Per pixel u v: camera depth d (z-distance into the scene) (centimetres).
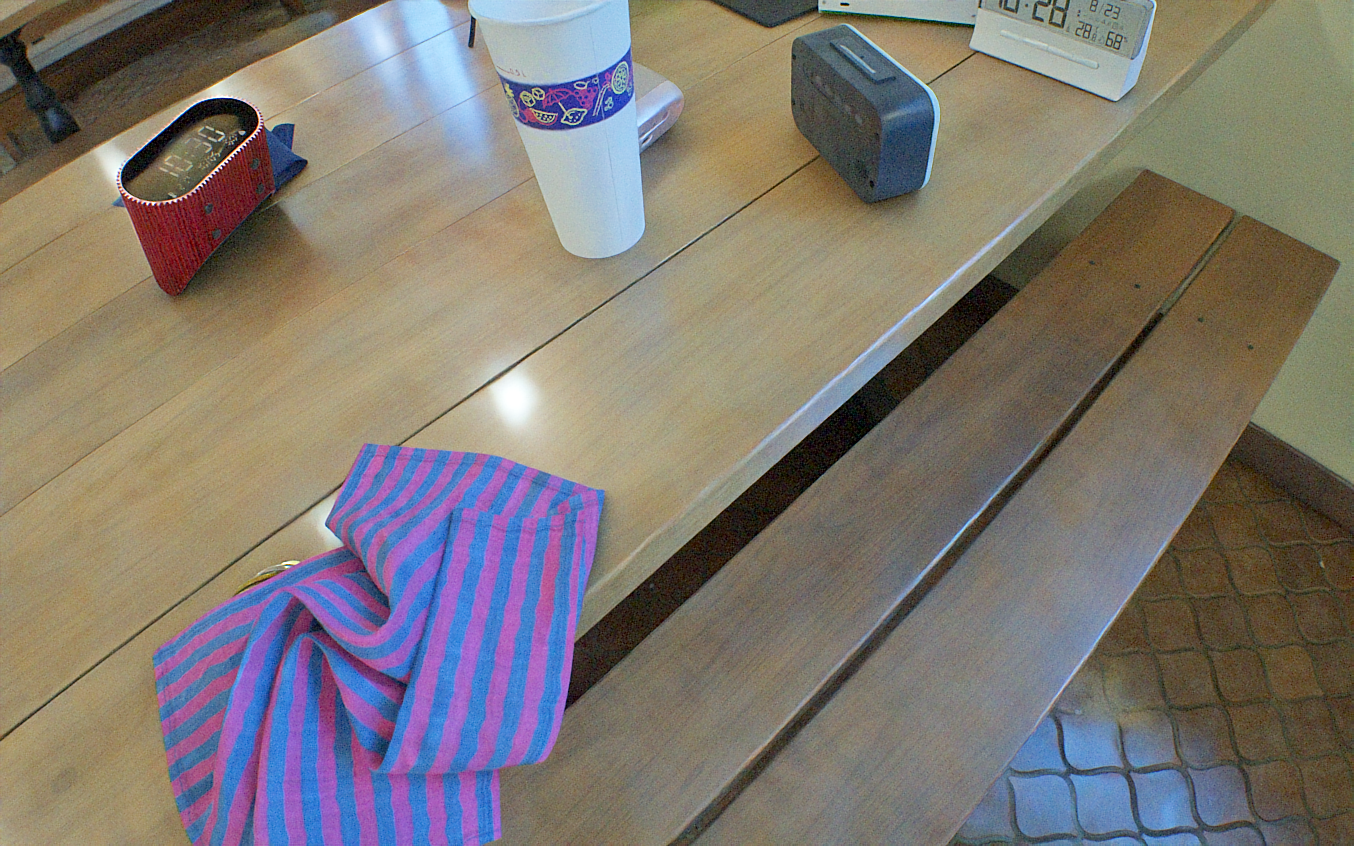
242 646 33.9
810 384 41.7
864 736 57.1
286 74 74.5
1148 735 94.0
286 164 60.3
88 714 33.0
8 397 48.0
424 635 31.6
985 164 52.8
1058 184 50.8
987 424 74.1
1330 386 99.0
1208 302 81.4
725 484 38.8
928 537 67.1
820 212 51.0
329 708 31.6
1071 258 87.8
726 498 39.8
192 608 36.4
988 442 72.8
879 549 66.9
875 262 47.4
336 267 52.6
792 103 56.8
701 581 115.1
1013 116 56.4
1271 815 85.1
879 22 68.0
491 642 32.6
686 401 41.8
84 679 34.2
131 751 31.8
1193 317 80.3
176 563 38.1
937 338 141.4
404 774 30.9
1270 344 76.8
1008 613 62.0
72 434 45.0
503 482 39.2
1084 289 84.4
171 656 34.4
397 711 31.1
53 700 33.6
